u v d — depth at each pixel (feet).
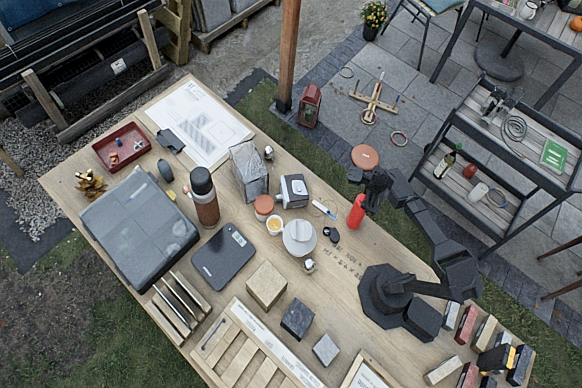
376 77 10.093
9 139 7.802
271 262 3.933
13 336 5.756
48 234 6.709
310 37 10.804
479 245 7.495
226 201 4.291
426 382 3.414
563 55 11.581
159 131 4.680
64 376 5.534
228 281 3.718
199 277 3.767
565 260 7.498
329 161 8.300
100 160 4.432
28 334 5.796
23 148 7.683
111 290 6.286
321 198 4.443
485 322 3.690
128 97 8.500
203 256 3.834
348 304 3.765
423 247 7.327
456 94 10.031
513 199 7.240
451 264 2.548
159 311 3.426
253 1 10.579
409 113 9.437
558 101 10.295
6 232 6.654
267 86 9.452
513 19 7.855
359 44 10.849
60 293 6.179
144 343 5.881
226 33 10.504
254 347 3.381
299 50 10.414
